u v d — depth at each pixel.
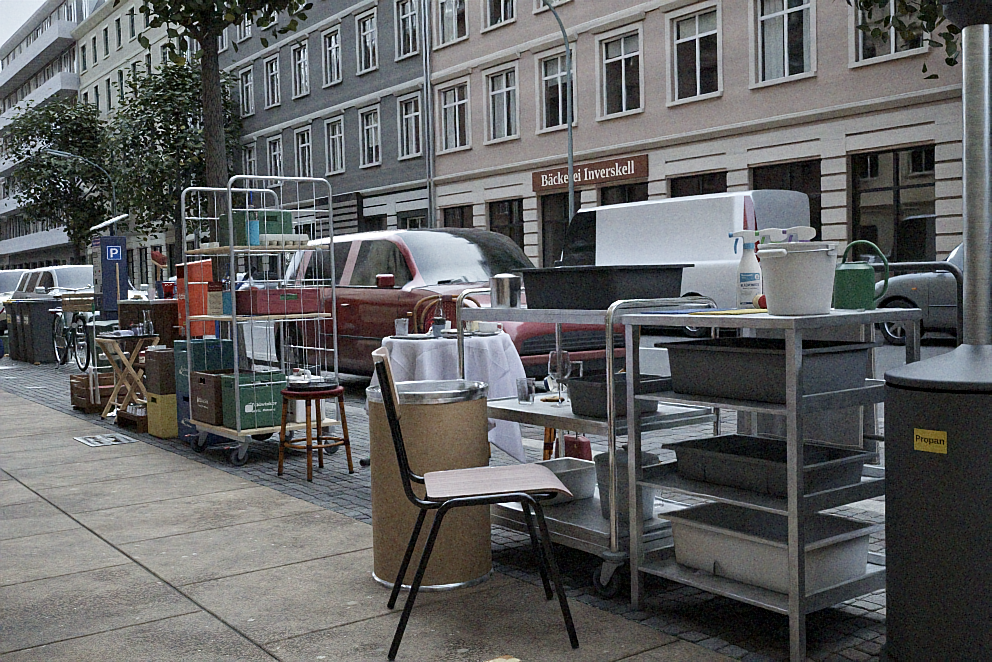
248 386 5.826
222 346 6.601
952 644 2.336
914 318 2.882
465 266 8.806
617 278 3.256
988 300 2.426
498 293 3.734
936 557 2.351
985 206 2.415
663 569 3.054
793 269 2.671
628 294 3.288
